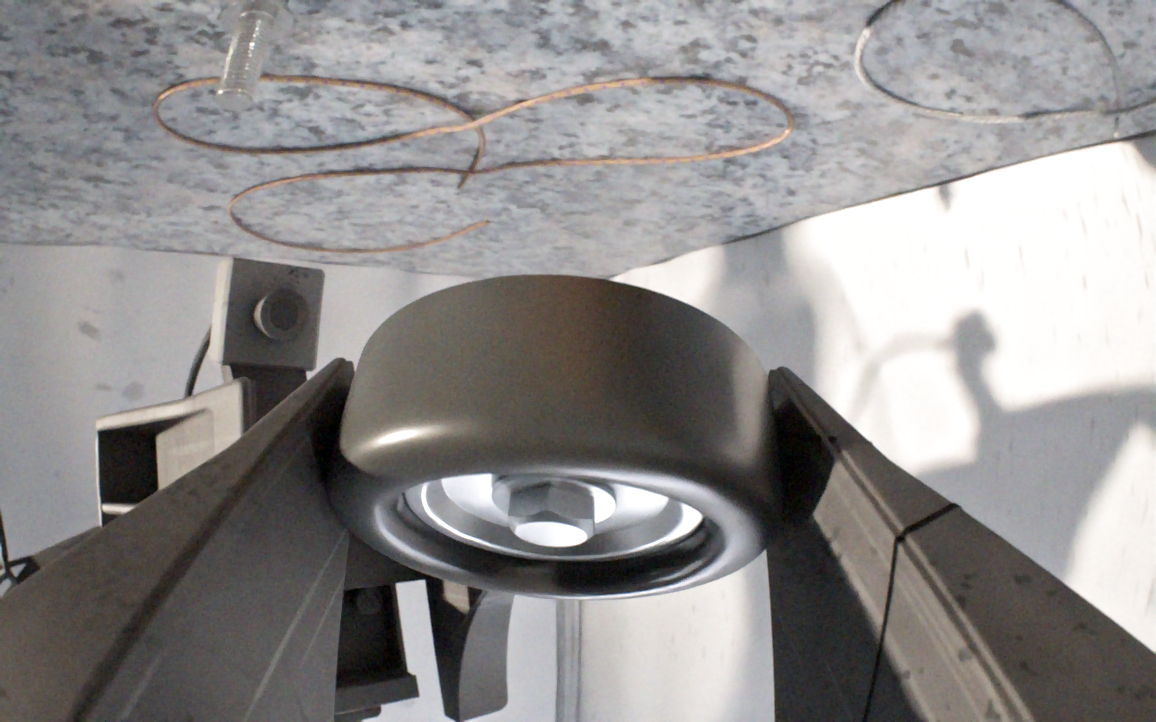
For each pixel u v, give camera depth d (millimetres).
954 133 320
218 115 311
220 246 595
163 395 586
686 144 382
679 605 630
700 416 64
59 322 524
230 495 57
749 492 66
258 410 179
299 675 67
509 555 99
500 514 93
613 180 450
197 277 617
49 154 311
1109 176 282
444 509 89
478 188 467
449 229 574
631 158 408
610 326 67
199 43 233
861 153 372
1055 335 324
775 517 73
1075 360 310
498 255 674
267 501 64
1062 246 319
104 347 548
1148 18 147
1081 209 303
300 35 243
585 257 682
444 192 474
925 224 423
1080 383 306
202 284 620
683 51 271
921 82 269
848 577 63
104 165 350
